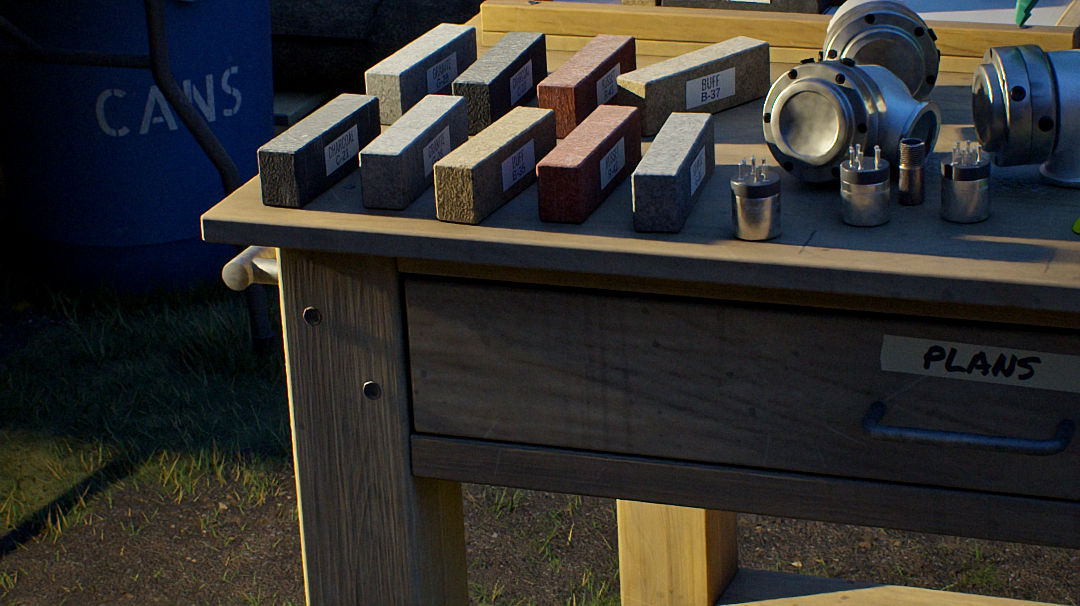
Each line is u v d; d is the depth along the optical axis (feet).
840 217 6.227
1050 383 6.009
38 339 13.562
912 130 6.488
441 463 6.590
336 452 6.678
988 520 6.166
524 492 11.736
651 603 9.006
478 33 7.691
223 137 13.881
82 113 13.637
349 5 15.563
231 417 12.584
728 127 6.842
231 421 12.540
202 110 13.751
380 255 6.326
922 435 6.005
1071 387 5.995
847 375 6.164
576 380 6.395
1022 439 5.943
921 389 6.115
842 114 6.267
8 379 13.113
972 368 6.057
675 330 6.268
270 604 10.926
